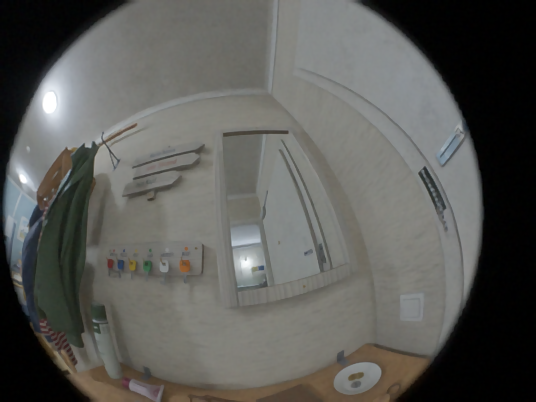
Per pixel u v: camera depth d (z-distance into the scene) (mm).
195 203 372
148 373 131
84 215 244
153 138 558
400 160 152
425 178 84
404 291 130
